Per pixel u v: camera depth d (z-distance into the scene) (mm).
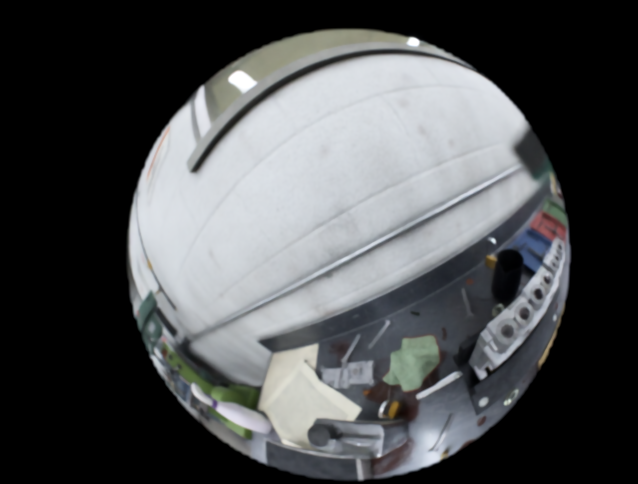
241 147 233
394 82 180
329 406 263
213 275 375
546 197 225
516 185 266
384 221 328
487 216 323
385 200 307
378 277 393
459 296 346
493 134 204
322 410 256
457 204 310
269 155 253
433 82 162
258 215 308
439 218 326
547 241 174
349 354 381
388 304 416
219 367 840
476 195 297
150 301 303
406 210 317
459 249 366
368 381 276
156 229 270
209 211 288
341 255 361
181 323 552
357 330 454
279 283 391
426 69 138
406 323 383
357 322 445
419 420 154
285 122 222
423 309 388
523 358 92
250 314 450
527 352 92
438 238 350
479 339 123
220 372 939
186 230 300
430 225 334
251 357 617
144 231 246
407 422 161
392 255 366
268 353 577
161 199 227
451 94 172
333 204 308
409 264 382
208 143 189
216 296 416
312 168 273
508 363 100
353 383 297
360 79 180
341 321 440
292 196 295
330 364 385
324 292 408
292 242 342
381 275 392
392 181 289
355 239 344
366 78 178
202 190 260
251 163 254
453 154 255
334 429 113
